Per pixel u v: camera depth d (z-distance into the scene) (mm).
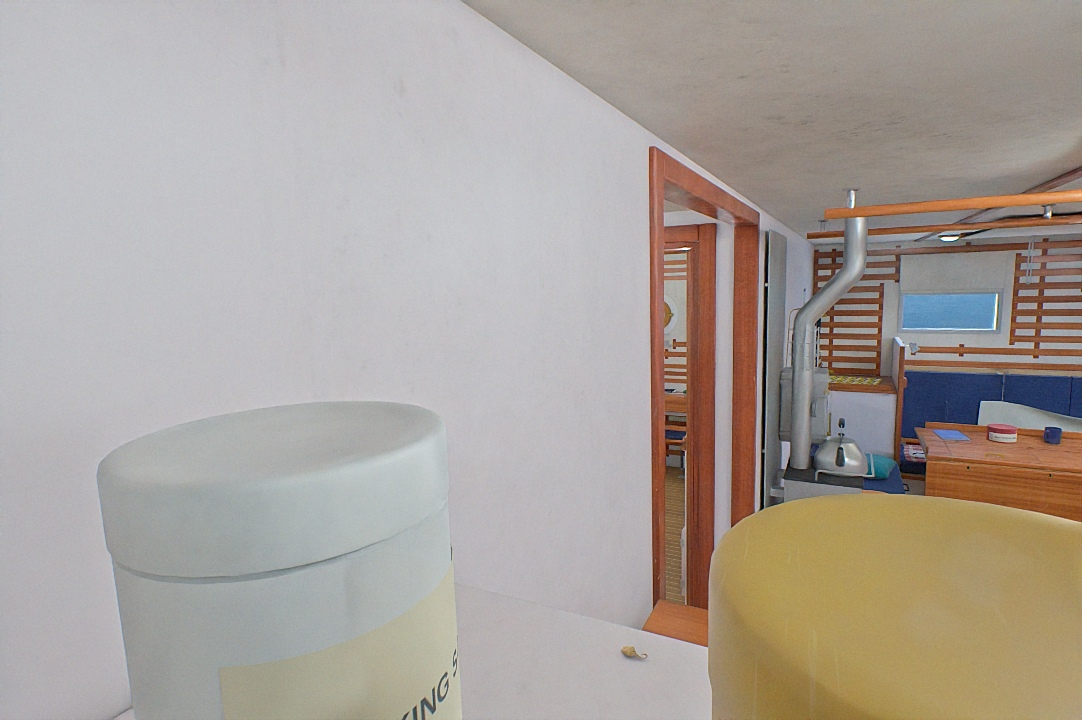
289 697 121
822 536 106
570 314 616
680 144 921
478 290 461
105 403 231
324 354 327
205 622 117
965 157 1114
